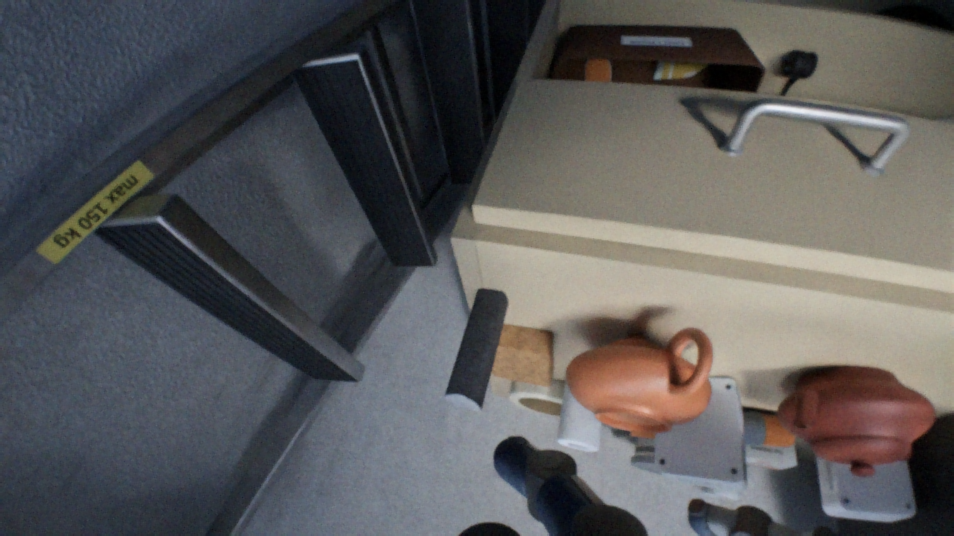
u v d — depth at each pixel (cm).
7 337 23.6
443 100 58.9
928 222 17.6
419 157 95.3
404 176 46.5
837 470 28.4
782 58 45.8
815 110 18.8
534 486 11.6
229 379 47.2
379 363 63.9
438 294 71.0
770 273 19.2
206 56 36.7
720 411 28.4
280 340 39.1
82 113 26.7
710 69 50.0
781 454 39.3
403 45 77.1
